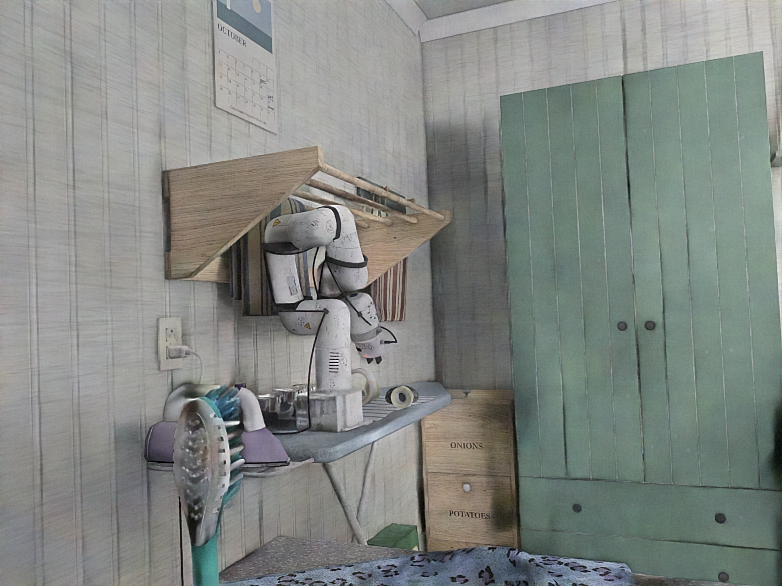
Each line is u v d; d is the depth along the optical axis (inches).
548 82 112.84
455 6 114.50
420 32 121.35
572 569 19.23
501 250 115.57
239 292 58.57
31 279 42.11
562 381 93.38
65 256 44.68
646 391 88.97
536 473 94.58
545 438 94.17
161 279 53.44
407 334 106.96
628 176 90.40
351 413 53.17
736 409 84.66
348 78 90.33
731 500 84.69
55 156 44.33
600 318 91.49
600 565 19.47
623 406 90.09
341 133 87.28
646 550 88.60
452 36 119.84
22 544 40.49
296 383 72.84
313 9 81.48
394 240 83.21
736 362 84.76
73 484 44.30
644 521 88.77
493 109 116.58
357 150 91.93
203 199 52.32
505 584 17.86
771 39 99.66
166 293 53.91
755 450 83.72
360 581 19.04
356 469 86.17
